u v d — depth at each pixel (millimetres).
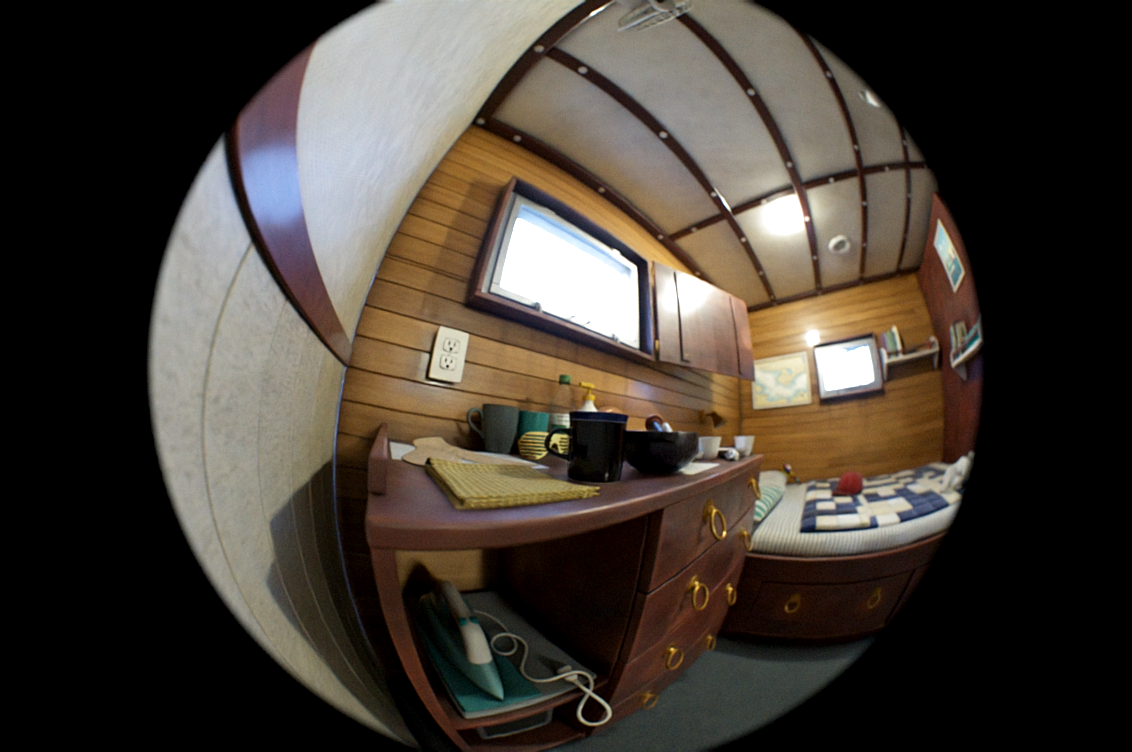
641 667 213
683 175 857
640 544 271
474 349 602
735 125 522
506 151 741
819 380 1269
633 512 216
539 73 459
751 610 475
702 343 1032
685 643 306
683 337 988
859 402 997
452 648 196
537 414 565
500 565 516
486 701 110
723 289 1684
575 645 273
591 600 293
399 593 109
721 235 1169
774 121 411
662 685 251
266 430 103
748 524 541
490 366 623
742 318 1188
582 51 359
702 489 312
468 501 157
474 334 608
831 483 886
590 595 298
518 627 334
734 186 827
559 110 627
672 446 361
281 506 109
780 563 486
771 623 368
